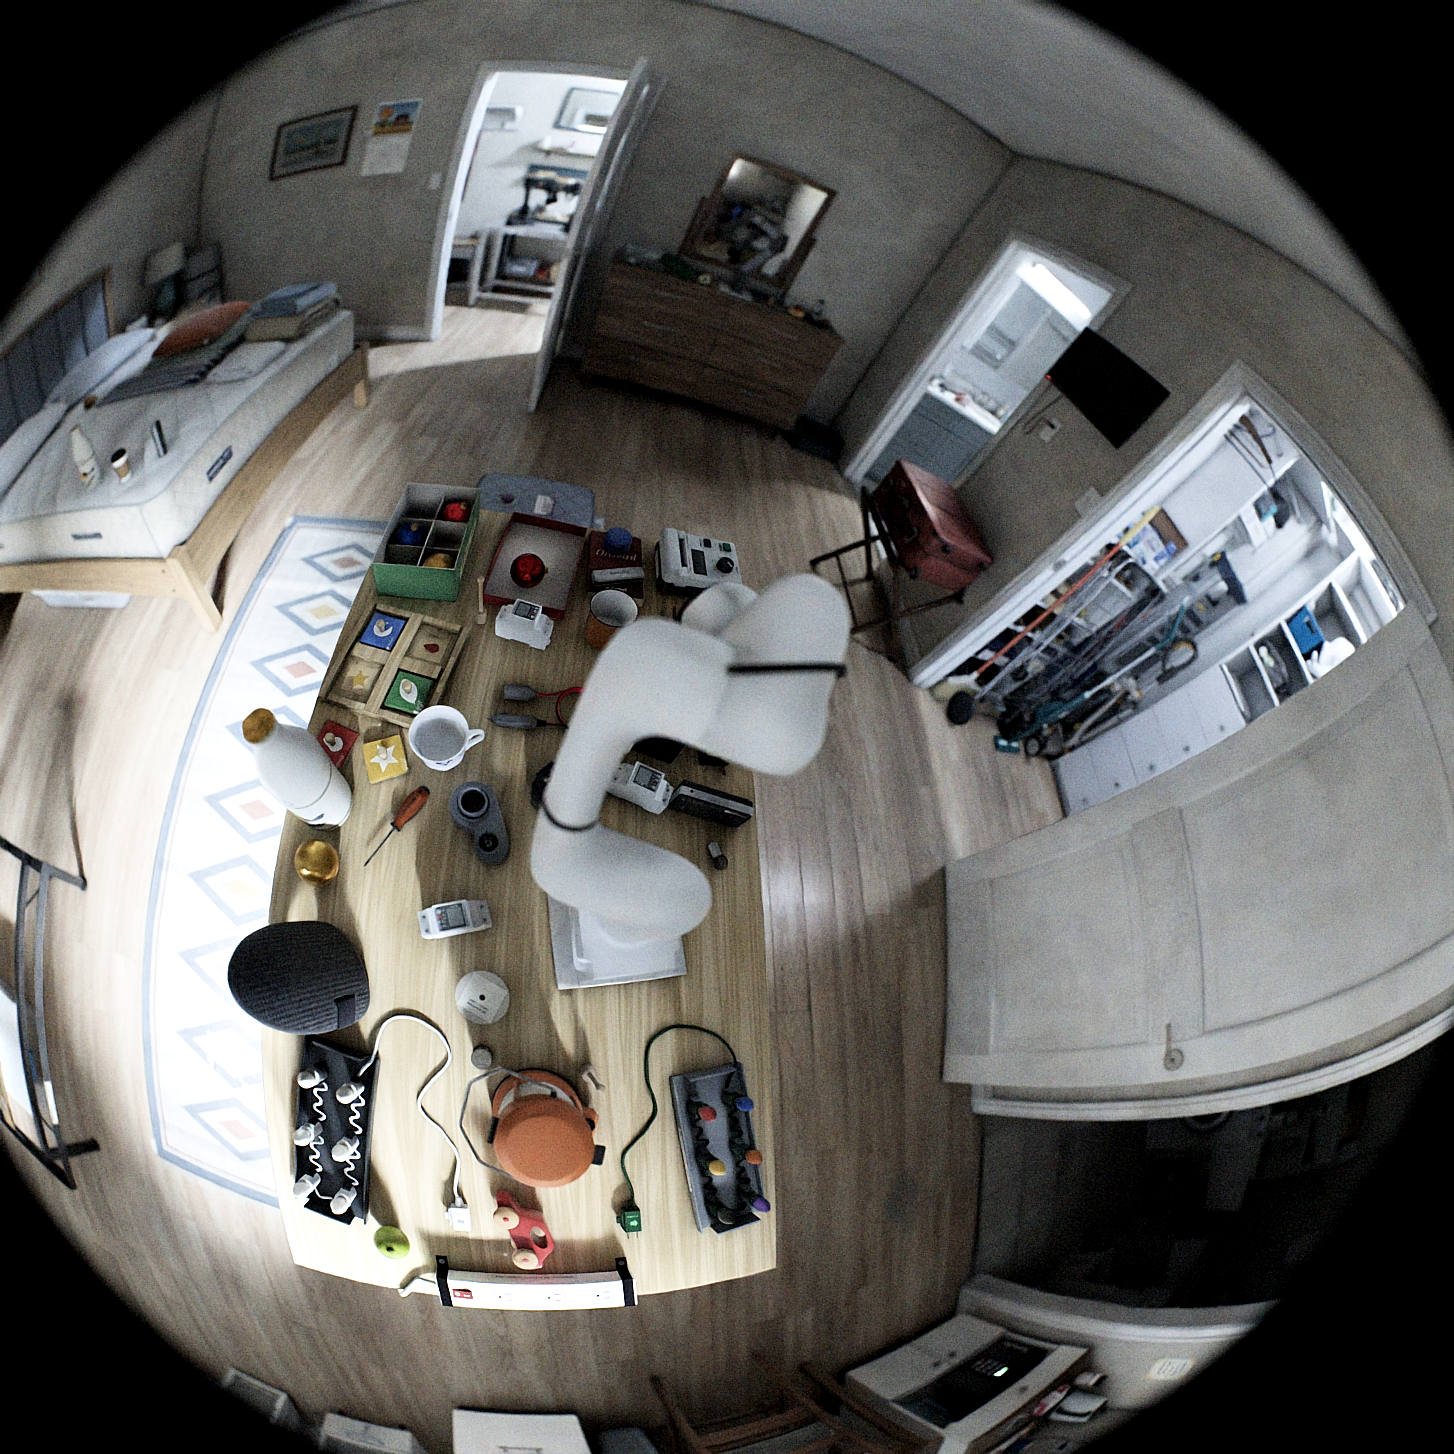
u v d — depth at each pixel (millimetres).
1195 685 1631
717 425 2814
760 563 2290
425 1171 417
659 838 758
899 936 1672
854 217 1784
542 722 757
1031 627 1858
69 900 603
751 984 702
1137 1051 819
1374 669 366
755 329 2210
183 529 903
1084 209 893
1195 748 1614
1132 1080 786
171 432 796
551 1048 566
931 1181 1240
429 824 640
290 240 1278
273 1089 381
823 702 357
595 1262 420
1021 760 2418
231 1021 798
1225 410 735
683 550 966
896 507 1838
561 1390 499
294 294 1023
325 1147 372
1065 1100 1082
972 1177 1279
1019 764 2393
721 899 748
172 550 884
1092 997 1046
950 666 2145
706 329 2211
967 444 2772
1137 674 1900
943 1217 1166
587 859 410
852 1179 1188
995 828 2105
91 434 615
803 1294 916
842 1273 984
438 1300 610
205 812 1001
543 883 412
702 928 717
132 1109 444
